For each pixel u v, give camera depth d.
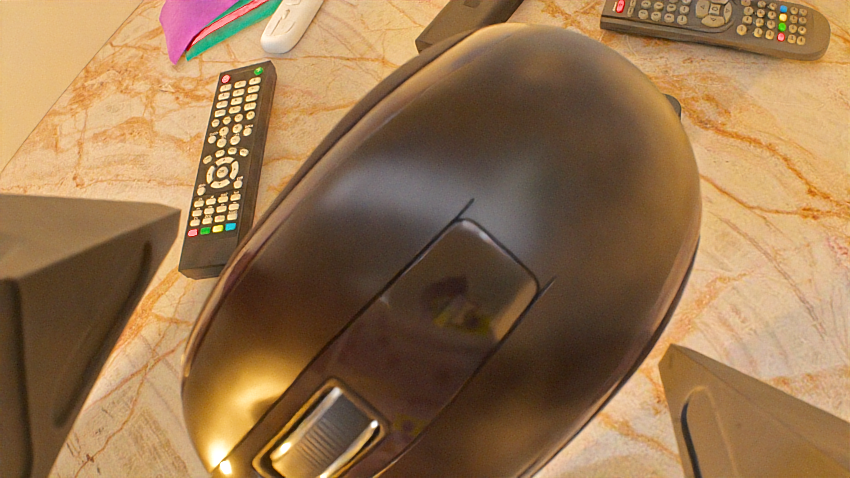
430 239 0.075
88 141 0.614
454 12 0.528
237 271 0.086
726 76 0.456
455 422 0.076
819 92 0.429
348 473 0.081
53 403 0.064
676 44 0.481
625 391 0.372
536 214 0.076
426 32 0.524
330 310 0.076
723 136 0.433
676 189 0.085
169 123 0.590
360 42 0.571
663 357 0.109
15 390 0.054
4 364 0.050
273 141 0.540
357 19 0.588
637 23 0.479
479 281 0.074
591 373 0.079
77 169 0.598
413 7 0.576
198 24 0.609
